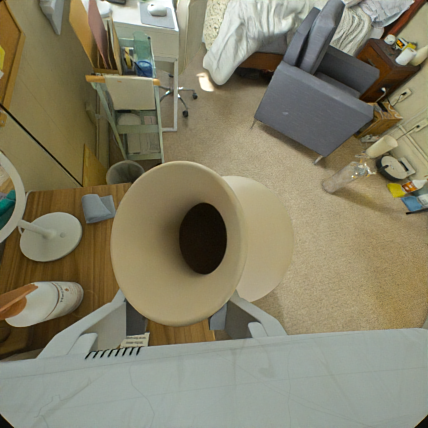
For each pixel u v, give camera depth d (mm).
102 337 70
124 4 1042
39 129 677
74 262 456
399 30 2119
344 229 1684
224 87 2190
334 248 1579
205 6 1335
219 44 1790
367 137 2240
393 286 1542
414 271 1646
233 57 1853
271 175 1771
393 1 1940
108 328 72
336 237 1630
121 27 996
